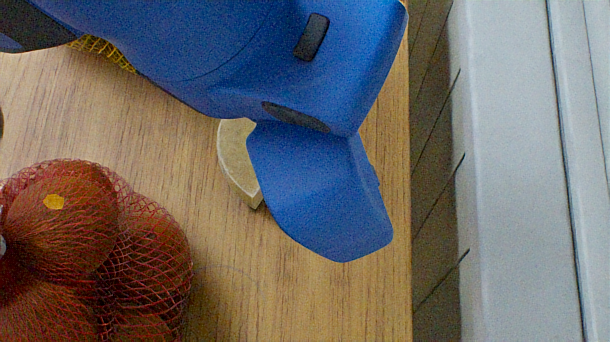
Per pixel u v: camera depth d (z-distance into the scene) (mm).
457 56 721
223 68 296
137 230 511
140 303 493
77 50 658
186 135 628
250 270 583
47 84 642
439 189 775
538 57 475
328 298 576
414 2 1017
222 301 572
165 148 622
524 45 478
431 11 880
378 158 628
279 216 349
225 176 592
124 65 654
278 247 591
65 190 461
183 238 537
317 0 300
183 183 610
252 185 579
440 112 797
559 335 402
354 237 365
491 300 408
